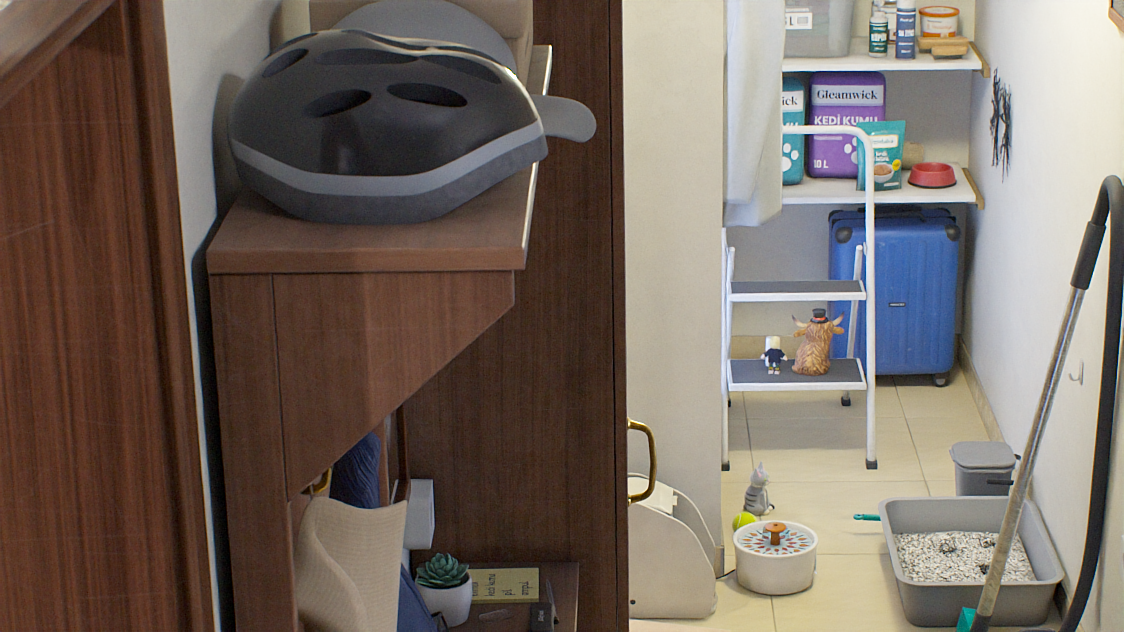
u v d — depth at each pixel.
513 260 1.772
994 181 6.211
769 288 6.112
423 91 1.838
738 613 5.314
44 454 1.674
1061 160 5.245
